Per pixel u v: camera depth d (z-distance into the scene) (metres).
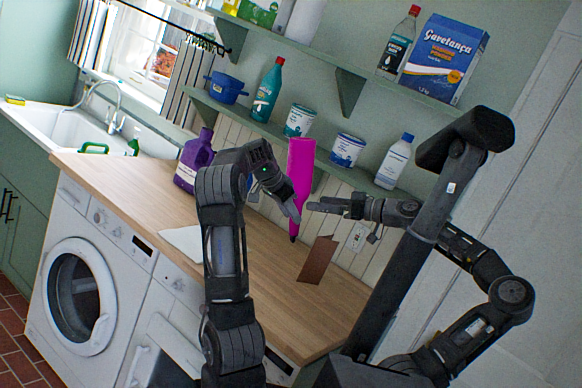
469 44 1.503
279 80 2.014
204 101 2.115
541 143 1.610
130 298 1.895
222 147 2.416
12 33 2.633
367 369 0.800
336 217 2.076
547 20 1.561
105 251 1.962
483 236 1.749
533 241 1.660
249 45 2.276
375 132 1.951
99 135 2.783
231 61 2.306
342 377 0.753
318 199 2.123
